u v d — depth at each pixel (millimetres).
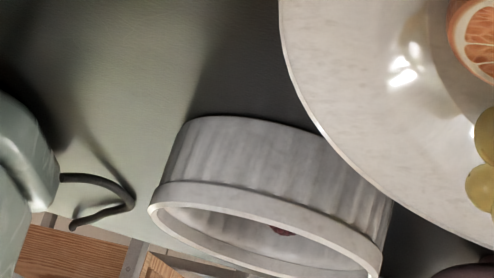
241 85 372
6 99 459
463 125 312
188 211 474
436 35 263
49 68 427
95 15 351
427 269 553
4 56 430
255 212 387
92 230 2194
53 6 355
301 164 393
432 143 315
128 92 424
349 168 398
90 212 715
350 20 241
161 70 385
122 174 572
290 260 485
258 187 392
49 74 435
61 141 543
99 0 337
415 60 274
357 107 295
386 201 419
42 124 521
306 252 480
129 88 419
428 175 334
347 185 397
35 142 492
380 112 295
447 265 529
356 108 295
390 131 307
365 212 402
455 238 474
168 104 423
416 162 326
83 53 394
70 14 358
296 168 393
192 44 349
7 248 525
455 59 274
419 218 462
